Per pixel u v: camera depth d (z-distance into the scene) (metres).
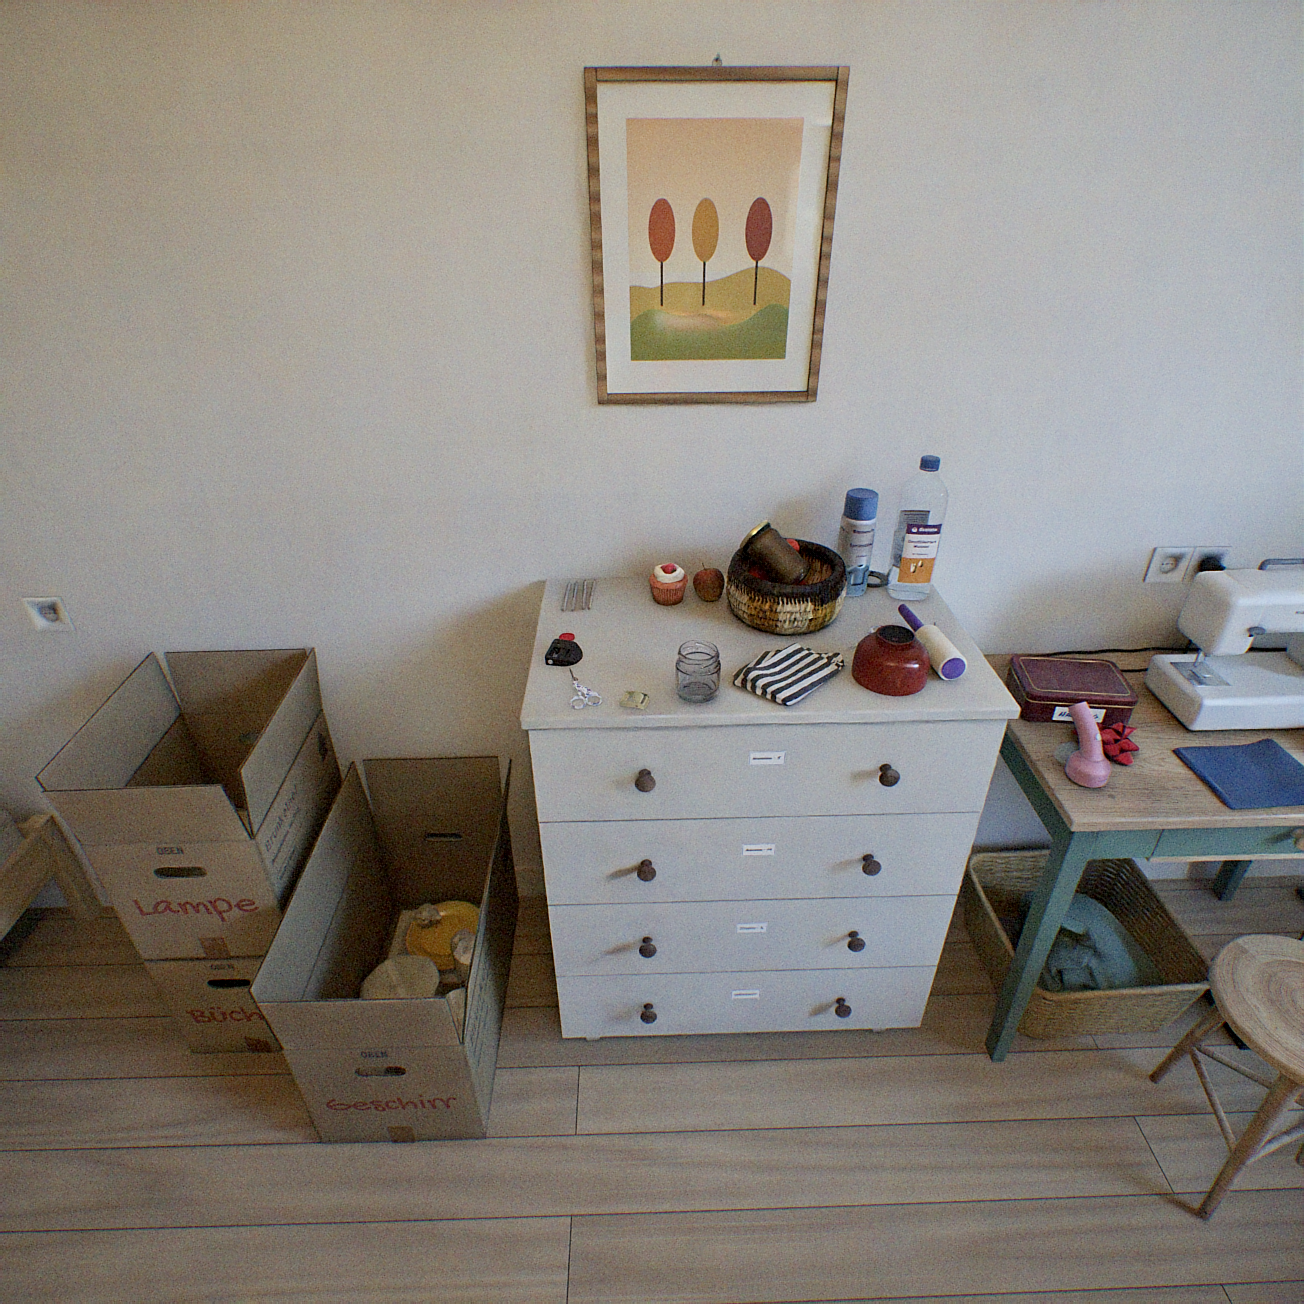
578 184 1.280
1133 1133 1.607
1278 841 1.414
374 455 1.504
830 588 1.383
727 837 1.386
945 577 1.675
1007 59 1.209
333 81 1.200
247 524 1.569
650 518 1.587
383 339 1.396
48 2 1.141
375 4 1.153
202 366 1.411
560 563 1.633
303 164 1.255
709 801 1.340
